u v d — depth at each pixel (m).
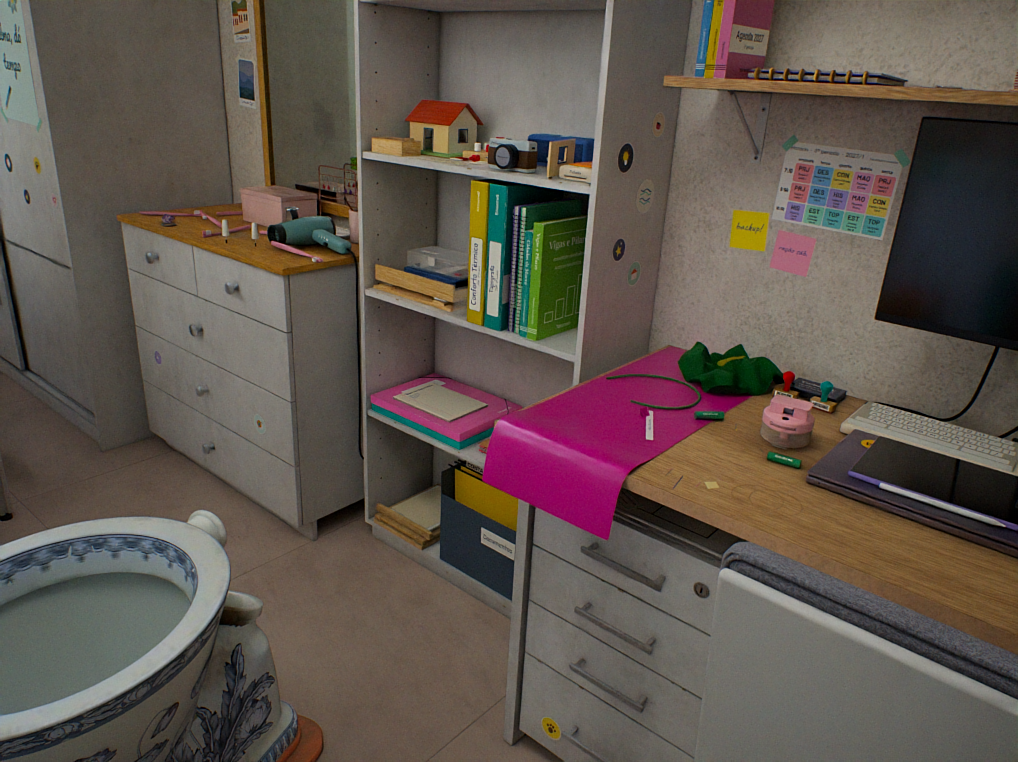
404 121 1.917
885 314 1.256
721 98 1.520
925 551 0.996
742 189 1.538
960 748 0.573
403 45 1.850
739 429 1.323
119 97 2.391
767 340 1.584
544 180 1.513
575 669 1.363
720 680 0.712
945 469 1.151
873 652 0.594
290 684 1.715
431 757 1.552
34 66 2.320
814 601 0.641
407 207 2.003
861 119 1.365
